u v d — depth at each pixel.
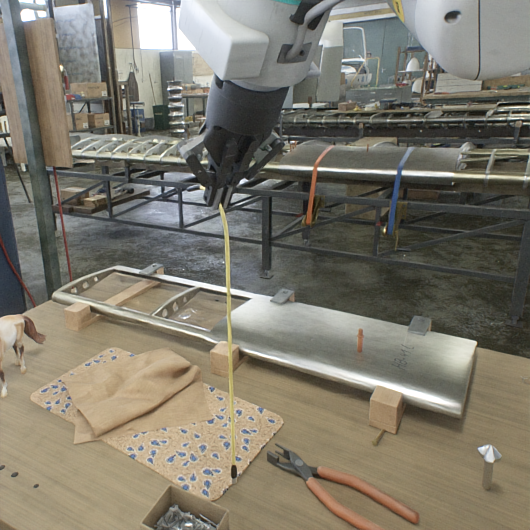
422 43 0.342
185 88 12.888
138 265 3.836
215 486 0.737
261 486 0.737
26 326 1.055
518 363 1.014
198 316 1.239
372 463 0.773
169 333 1.116
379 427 0.841
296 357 0.962
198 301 1.320
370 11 16.441
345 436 0.827
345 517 0.677
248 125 0.493
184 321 1.217
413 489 0.729
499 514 0.694
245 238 3.508
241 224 4.754
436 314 2.916
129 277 1.498
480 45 0.317
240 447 0.806
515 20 0.308
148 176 4.073
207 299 1.330
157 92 13.956
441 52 0.322
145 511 0.706
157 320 1.129
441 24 0.309
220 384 0.969
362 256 3.100
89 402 0.917
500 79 7.139
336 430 0.840
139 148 3.901
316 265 3.687
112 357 1.073
